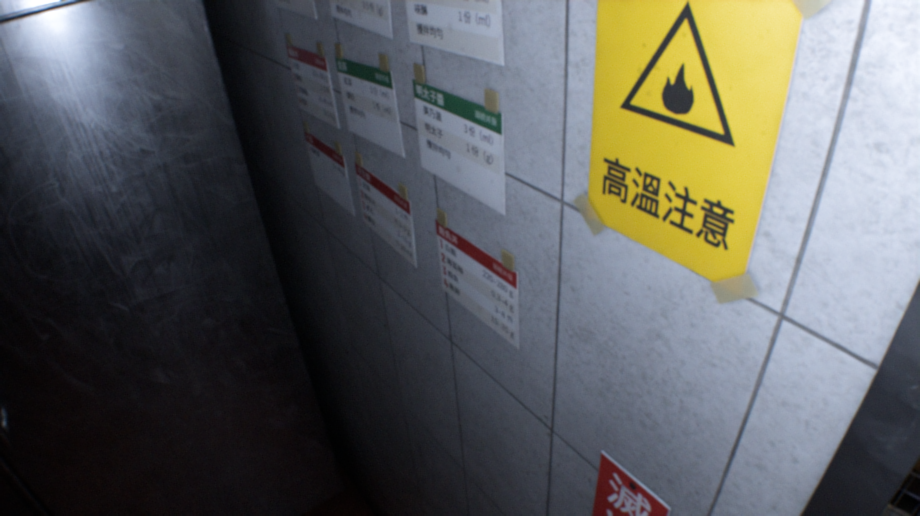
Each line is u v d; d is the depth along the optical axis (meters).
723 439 0.437
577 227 0.487
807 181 0.306
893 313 0.291
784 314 0.351
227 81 1.270
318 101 0.852
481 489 0.936
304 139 0.978
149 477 1.346
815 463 0.370
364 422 1.449
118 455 1.269
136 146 1.023
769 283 0.352
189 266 1.188
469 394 0.819
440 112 0.588
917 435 0.293
